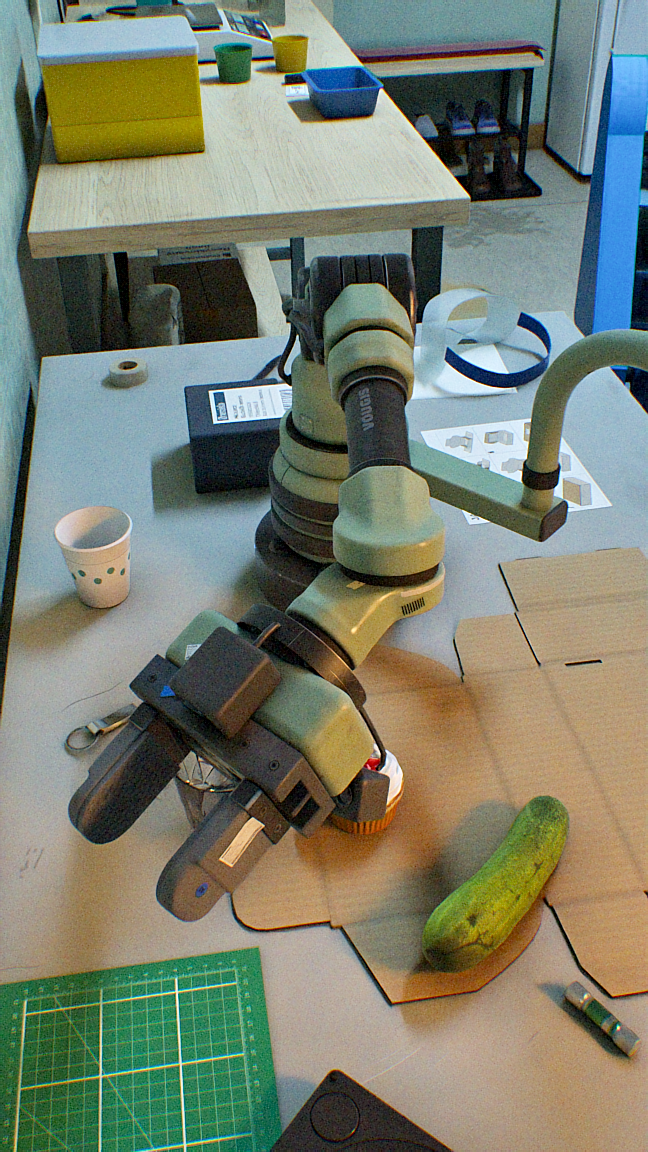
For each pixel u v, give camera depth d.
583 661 0.959
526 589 1.041
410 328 0.598
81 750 0.888
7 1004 0.710
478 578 1.062
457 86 4.377
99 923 0.761
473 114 4.454
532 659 0.962
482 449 1.255
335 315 0.603
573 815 0.821
